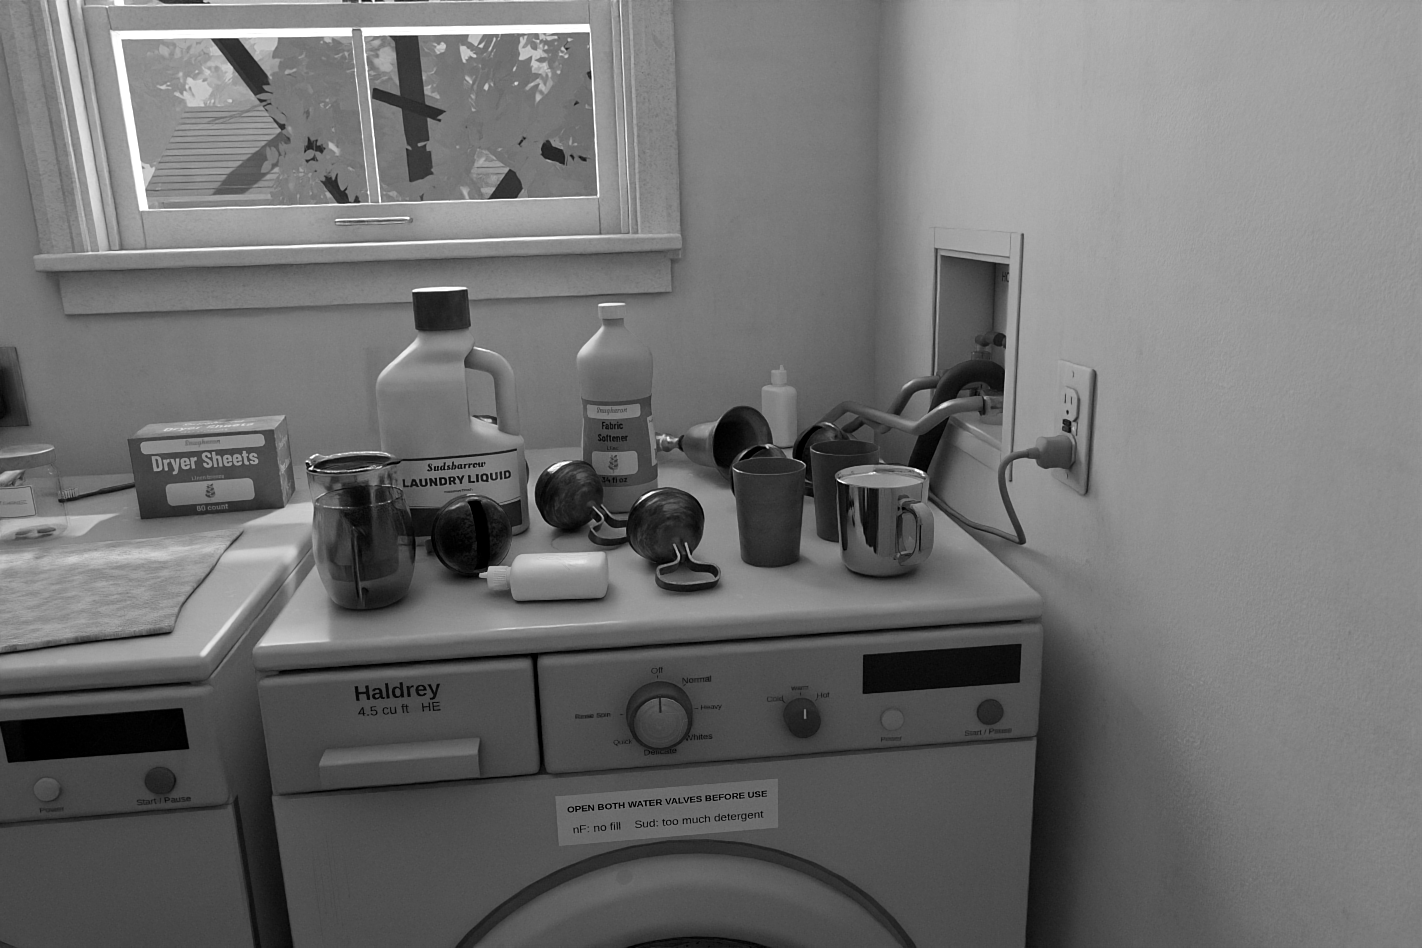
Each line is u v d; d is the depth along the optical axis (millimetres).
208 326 1563
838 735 957
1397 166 585
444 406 1104
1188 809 833
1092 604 976
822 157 1589
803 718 927
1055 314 1019
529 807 952
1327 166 639
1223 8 732
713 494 1306
